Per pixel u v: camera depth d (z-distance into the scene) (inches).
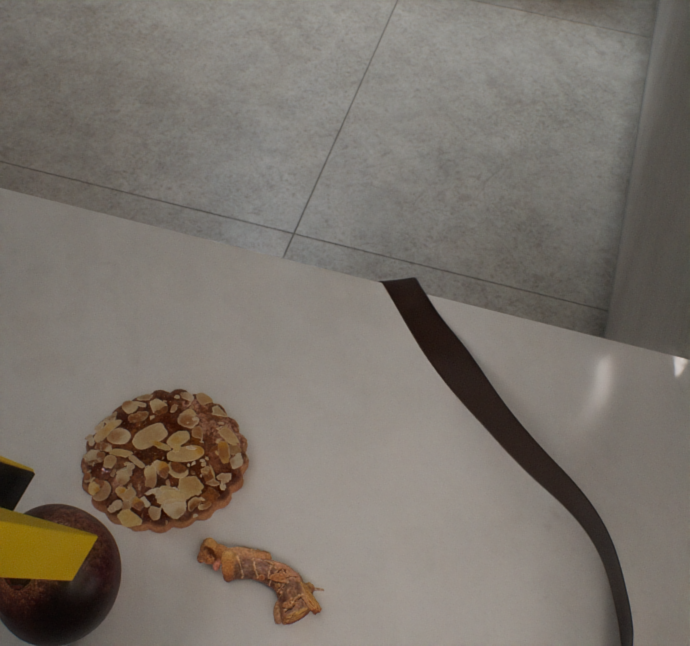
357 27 99.58
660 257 58.34
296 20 99.73
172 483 24.94
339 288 29.88
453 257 81.34
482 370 28.32
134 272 29.82
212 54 95.68
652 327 54.83
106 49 95.25
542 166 88.61
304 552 24.62
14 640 22.89
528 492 26.00
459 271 80.45
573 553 25.01
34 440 26.12
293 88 93.26
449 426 27.11
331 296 29.68
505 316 29.58
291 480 25.83
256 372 27.84
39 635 21.61
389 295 29.81
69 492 25.26
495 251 82.01
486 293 79.18
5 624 21.96
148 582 23.92
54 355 27.81
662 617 24.11
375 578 24.31
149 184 84.51
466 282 79.77
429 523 25.29
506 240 82.84
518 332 29.24
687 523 25.70
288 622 23.30
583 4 104.19
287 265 30.33
